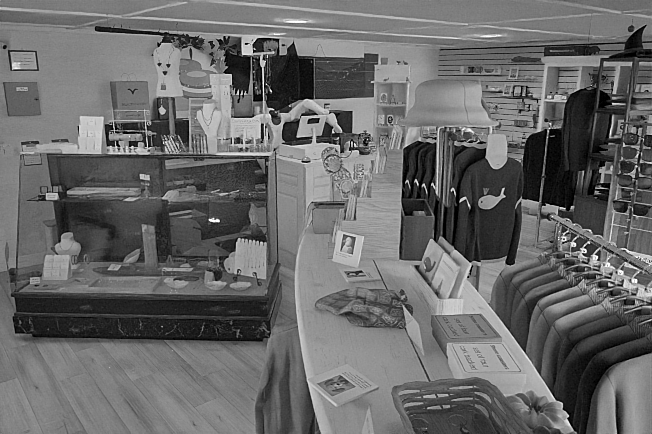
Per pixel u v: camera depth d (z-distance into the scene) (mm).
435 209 3568
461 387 1022
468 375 1003
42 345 3716
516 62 7378
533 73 7212
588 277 1818
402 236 1725
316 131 5007
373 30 5195
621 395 1362
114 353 3614
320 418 961
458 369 1030
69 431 2829
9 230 5072
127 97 5306
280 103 6276
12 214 5061
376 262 1726
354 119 7541
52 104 5086
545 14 3731
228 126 3877
